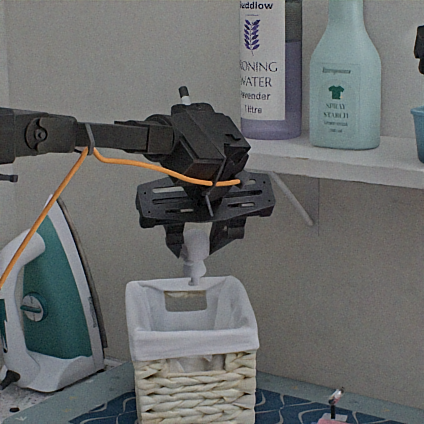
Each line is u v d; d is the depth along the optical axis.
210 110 1.311
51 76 1.849
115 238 1.837
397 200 1.539
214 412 1.448
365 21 1.516
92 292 1.718
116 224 1.830
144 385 1.428
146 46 1.729
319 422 1.483
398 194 1.536
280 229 1.654
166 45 1.707
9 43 1.888
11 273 1.620
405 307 1.563
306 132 1.568
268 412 1.533
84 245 1.878
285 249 1.656
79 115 1.831
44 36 1.841
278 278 1.673
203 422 1.449
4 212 1.935
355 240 1.587
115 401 1.578
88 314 1.712
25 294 1.691
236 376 1.436
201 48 1.673
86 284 1.710
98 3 1.766
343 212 1.590
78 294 1.697
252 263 1.694
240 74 1.517
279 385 1.628
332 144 1.438
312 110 1.449
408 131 1.511
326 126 1.437
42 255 1.668
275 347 1.699
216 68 1.664
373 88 1.413
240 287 1.584
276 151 1.432
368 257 1.581
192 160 1.097
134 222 1.808
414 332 1.562
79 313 1.699
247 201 1.287
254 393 1.598
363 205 1.570
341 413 1.526
